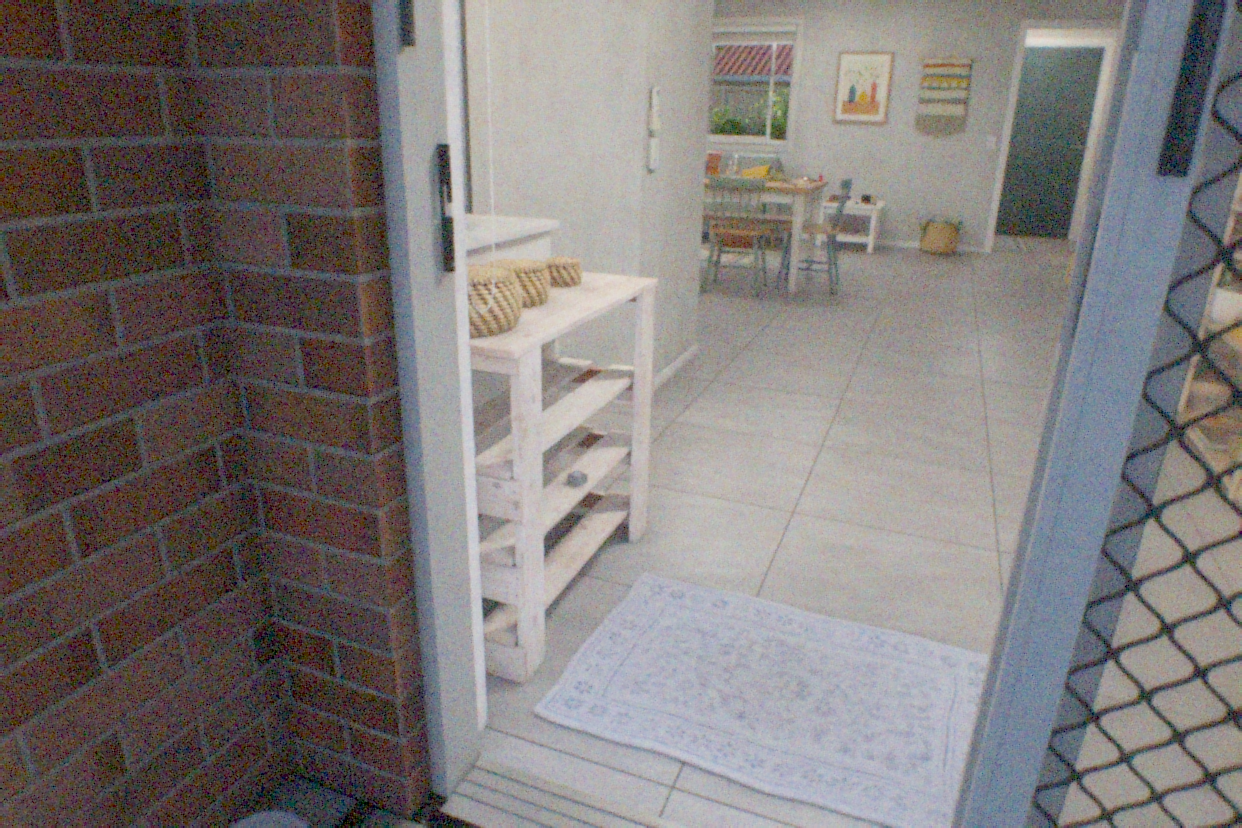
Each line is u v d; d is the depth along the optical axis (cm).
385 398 113.8
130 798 113.0
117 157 97.7
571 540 209.9
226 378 118.9
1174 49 70.8
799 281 617.4
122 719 110.1
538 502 164.2
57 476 96.6
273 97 100.9
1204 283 78.3
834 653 182.7
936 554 227.1
